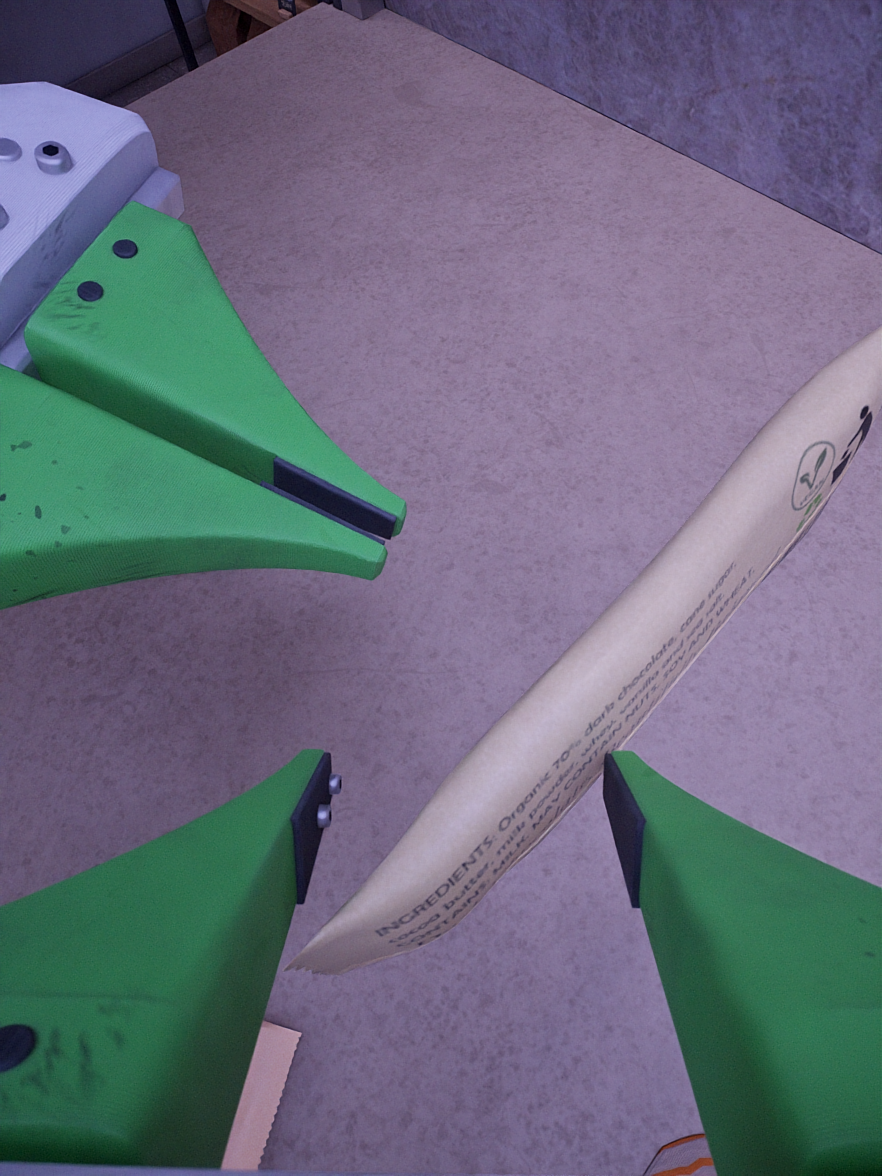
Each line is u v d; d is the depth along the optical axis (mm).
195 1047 67
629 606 123
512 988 423
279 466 144
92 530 129
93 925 78
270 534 138
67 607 567
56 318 140
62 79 2526
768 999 67
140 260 149
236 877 87
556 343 647
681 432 591
